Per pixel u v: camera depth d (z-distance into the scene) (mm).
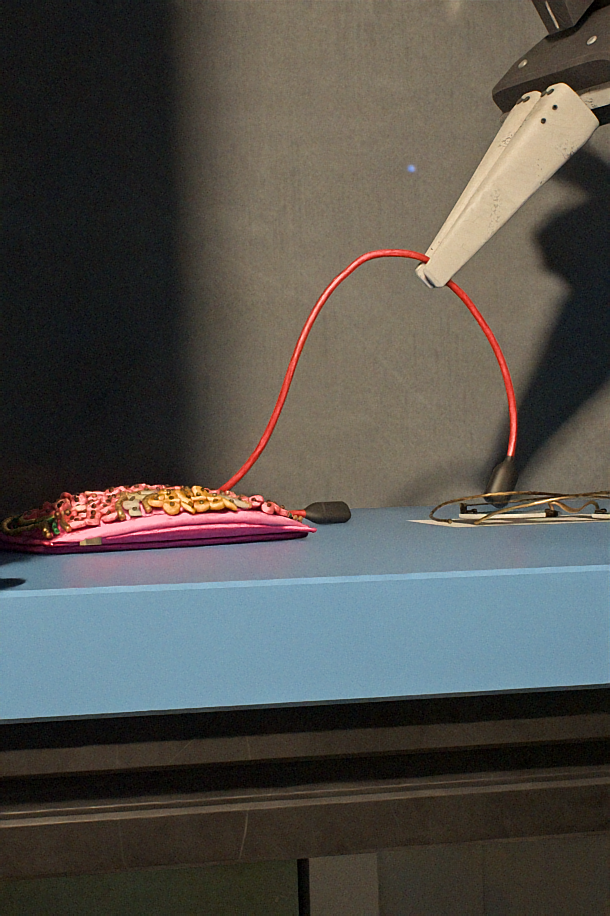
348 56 1137
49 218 1096
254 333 1123
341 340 1135
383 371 1141
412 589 509
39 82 1095
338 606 504
